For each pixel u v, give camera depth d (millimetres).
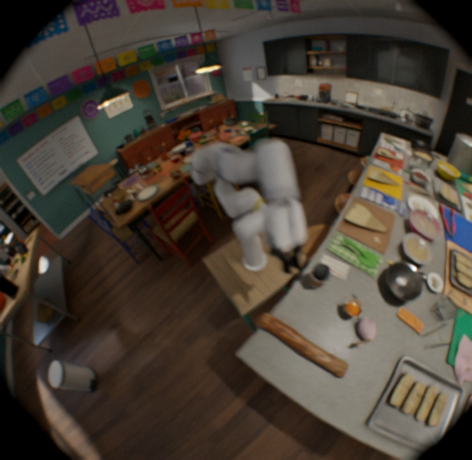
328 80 2655
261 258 896
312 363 454
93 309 1674
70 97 1864
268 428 832
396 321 463
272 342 524
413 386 290
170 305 1635
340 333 496
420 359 347
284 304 606
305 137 3387
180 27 1677
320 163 2893
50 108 1676
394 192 871
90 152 2761
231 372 1167
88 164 2842
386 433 225
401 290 522
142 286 1825
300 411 884
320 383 406
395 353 395
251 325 973
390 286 546
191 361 1255
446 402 195
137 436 776
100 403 944
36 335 1178
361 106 2389
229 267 955
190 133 1932
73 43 775
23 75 615
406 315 452
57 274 1829
